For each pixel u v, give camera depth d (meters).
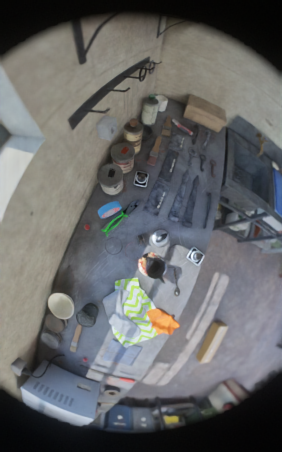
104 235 0.610
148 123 0.706
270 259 1.495
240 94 0.495
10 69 0.067
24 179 0.242
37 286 0.433
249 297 1.394
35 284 0.416
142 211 0.633
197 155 0.701
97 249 0.599
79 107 0.282
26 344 0.379
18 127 0.214
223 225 1.304
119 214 0.615
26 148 0.240
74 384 0.366
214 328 1.249
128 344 0.507
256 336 1.250
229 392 0.724
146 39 0.257
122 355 0.500
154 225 0.624
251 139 0.755
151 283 0.579
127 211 0.623
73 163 0.406
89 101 0.295
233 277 1.448
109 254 0.597
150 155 0.669
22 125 0.205
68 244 0.621
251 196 0.694
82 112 0.300
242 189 0.699
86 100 0.290
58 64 0.134
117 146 0.561
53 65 0.127
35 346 0.474
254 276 1.449
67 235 0.578
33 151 0.238
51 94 0.181
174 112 0.764
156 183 0.654
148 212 0.631
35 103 0.163
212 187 0.668
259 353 1.149
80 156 0.425
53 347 0.448
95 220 0.620
